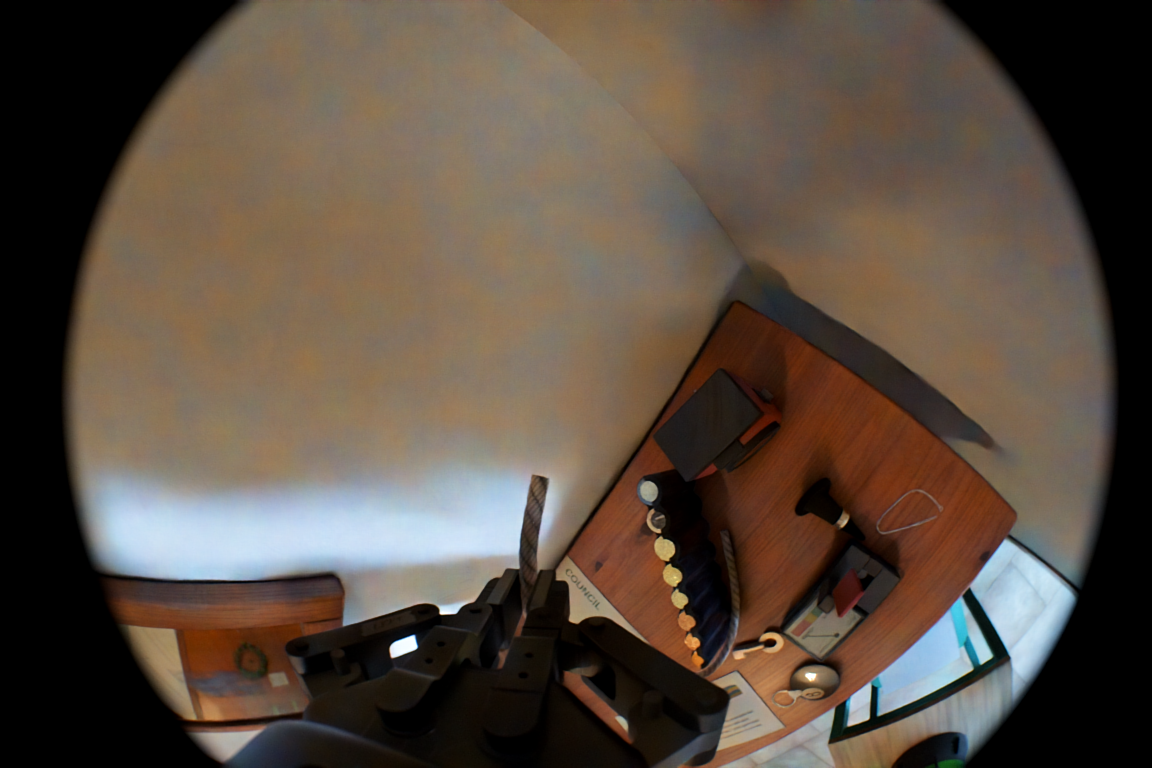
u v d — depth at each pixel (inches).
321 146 3.69
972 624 19.79
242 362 4.54
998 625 16.73
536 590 5.13
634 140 7.44
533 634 3.84
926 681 21.42
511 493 12.80
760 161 5.92
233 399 4.66
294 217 4.07
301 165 3.65
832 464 11.20
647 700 2.60
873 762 9.08
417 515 10.08
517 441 11.31
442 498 10.44
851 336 13.63
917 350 8.78
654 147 7.92
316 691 2.22
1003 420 6.34
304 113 3.14
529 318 8.83
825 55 2.28
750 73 3.48
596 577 17.01
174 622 3.59
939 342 6.94
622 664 3.22
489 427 10.11
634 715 2.64
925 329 7.09
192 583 4.69
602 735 2.18
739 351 13.82
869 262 6.65
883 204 4.32
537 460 12.67
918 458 9.13
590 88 5.90
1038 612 12.17
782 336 12.76
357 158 4.24
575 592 17.62
